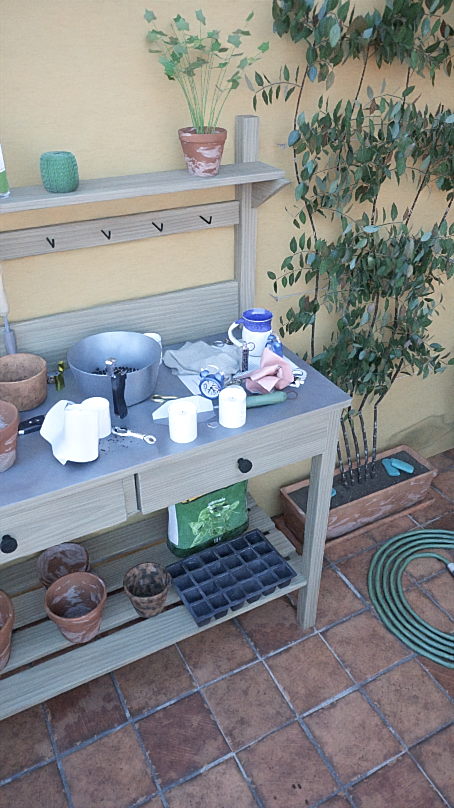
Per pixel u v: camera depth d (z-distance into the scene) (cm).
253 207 160.0
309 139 154.5
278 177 146.0
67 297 153.9
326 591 205.8
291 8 138.2
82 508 124.9
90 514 126.7
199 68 142.2
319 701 173.2
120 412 136.4
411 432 252.3
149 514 204.1
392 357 211.9
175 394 147.8
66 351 157.2
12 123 129.5
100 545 193.2
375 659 184.5
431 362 208.6
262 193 153.8
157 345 148.6
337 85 160.9
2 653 151.7
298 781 155.3
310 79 147.0
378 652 186.5
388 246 181.8
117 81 135.2
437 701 173.4
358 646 188.2
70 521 125.0
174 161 150.1
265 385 146.0
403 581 209.6
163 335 168.8
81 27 127.0
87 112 135.4
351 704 172.5
